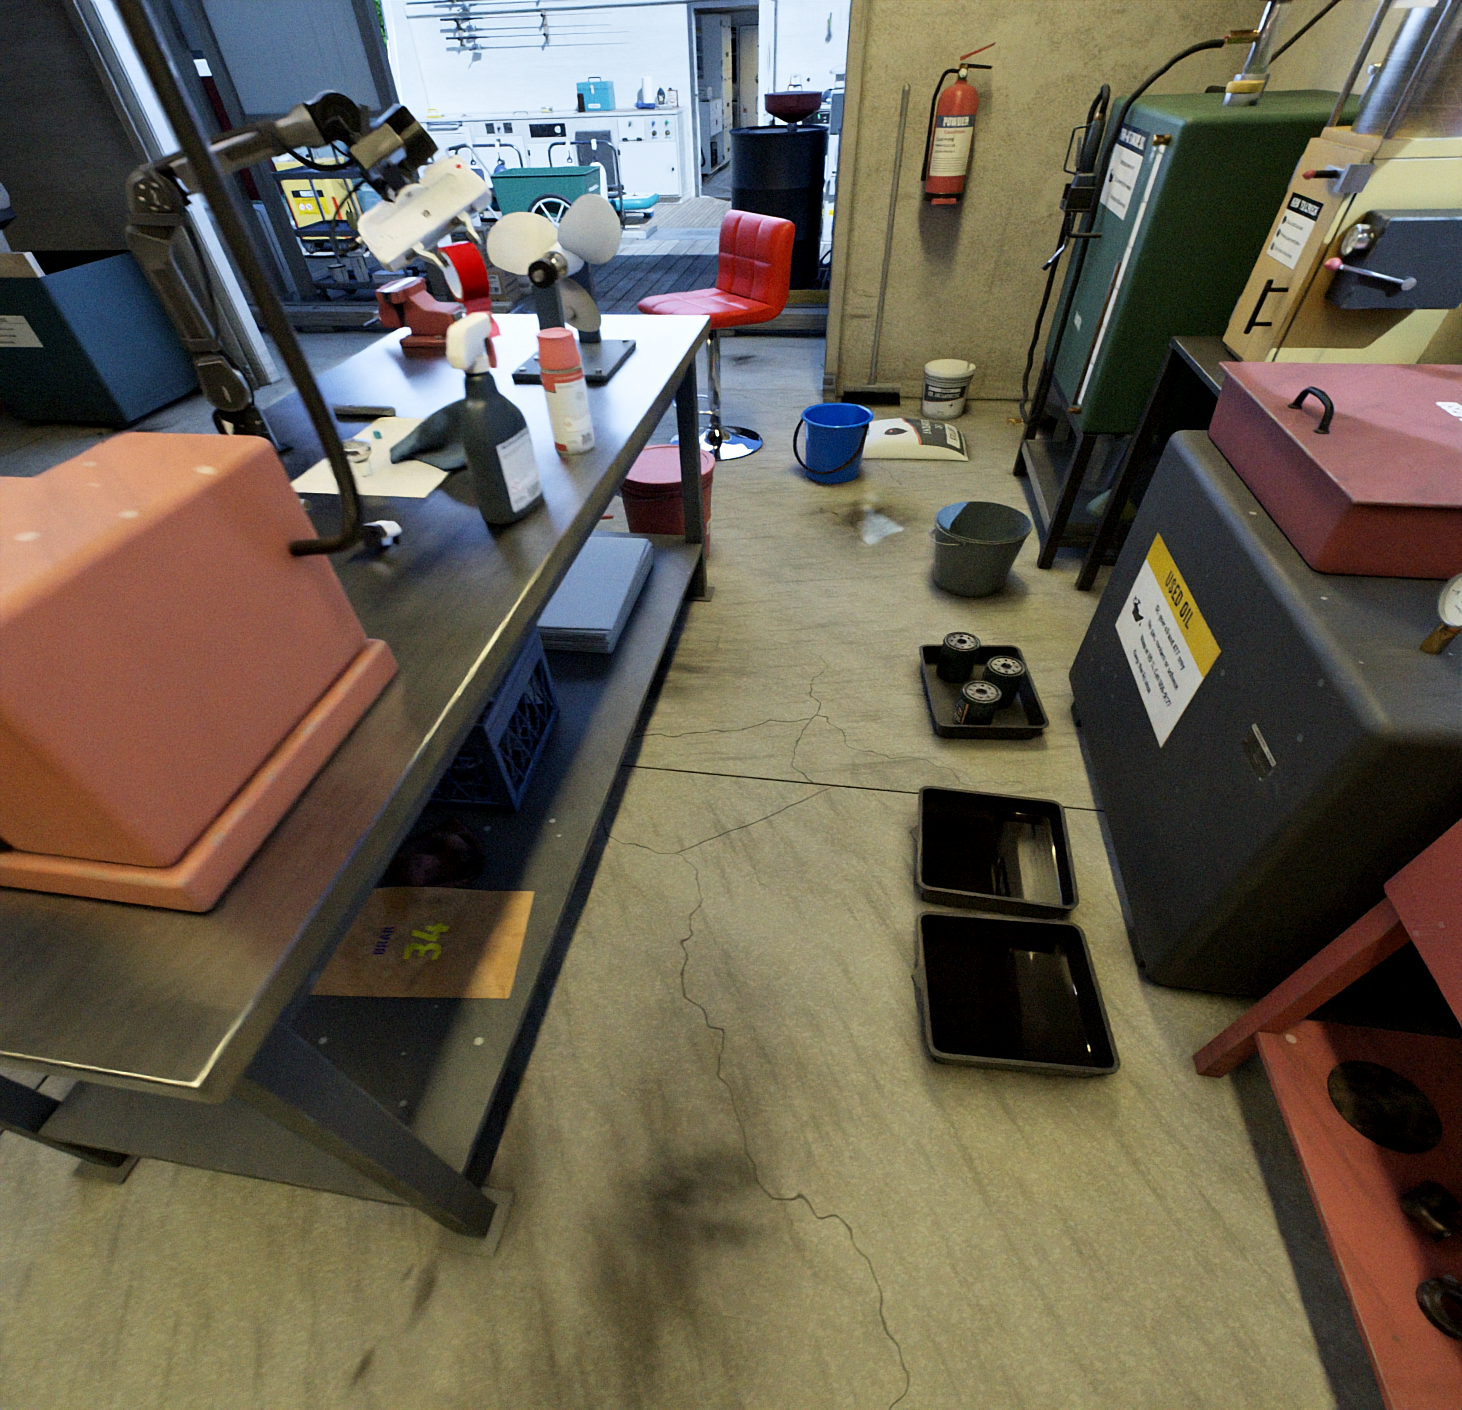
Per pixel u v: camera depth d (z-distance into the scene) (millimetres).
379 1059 1166
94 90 3374
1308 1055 1131
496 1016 1211
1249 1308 1071
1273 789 1053
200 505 576
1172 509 1476
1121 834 1554
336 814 693
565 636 1900
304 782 711
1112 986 1436
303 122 1061
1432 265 1370
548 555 1035
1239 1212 1157
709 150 9881
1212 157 1712
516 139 8400
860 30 2770
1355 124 1416
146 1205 1216
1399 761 889
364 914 1363
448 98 8678
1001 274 3336
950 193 3017
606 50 8143
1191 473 1412
